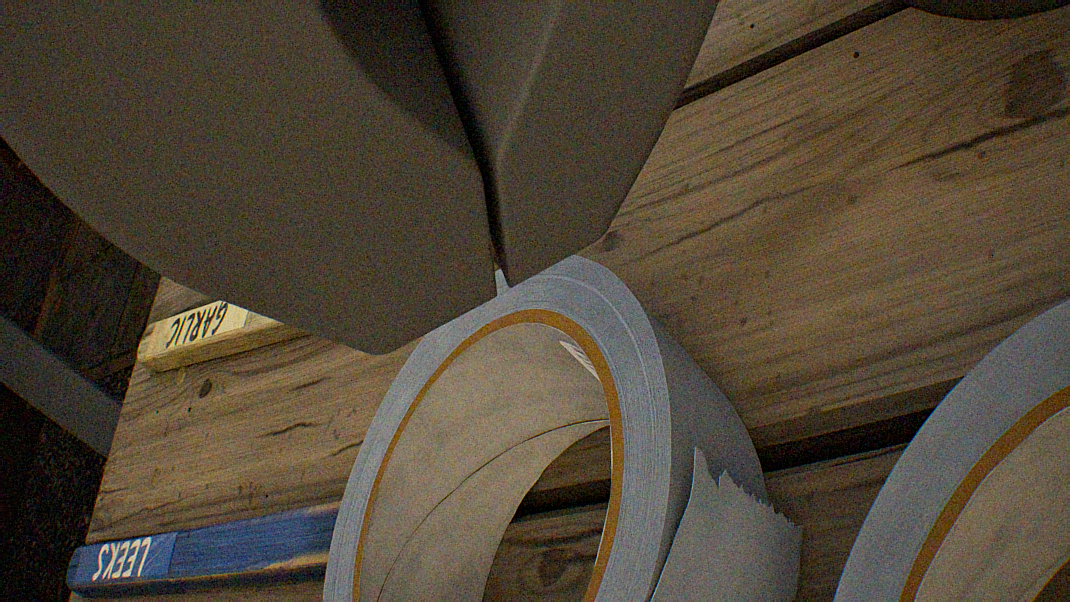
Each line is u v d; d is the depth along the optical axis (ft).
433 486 0.900
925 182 0.782
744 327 0.857
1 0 0.188
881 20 0.884
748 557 0.675
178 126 0.232
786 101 0.929
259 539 1.171
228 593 1.247
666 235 0.969
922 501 0.522
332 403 1.255
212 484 1.389
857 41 0.895
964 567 0.524
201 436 1.470
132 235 0.251
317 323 0.331
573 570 0.878
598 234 0.378
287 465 1.270
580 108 0.305
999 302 0.692
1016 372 0.511
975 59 0.791
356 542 0.856
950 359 0.705
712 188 0.952
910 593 0.505
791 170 0.891
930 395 0.710
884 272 0.778
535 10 0.275
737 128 0.960
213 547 1.238
